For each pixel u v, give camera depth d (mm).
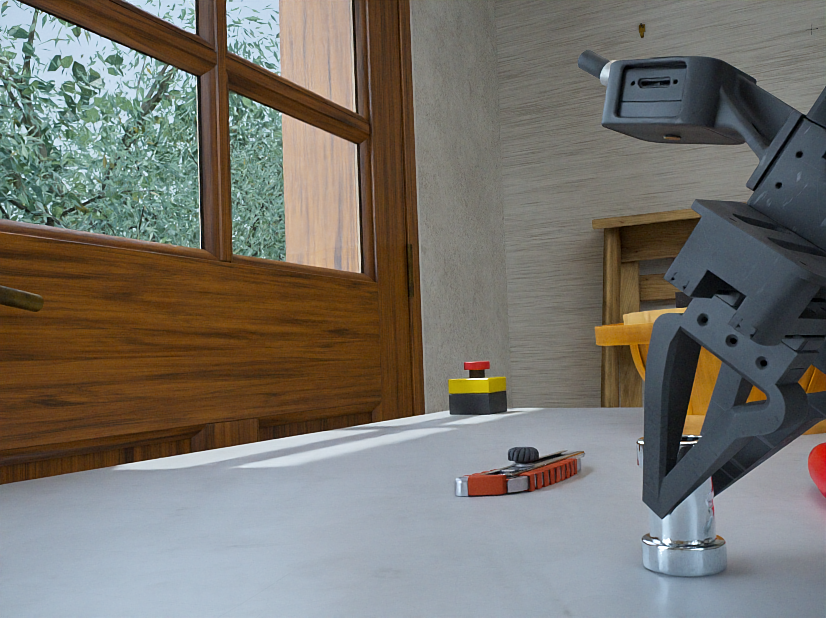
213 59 1070
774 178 282
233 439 1055
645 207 1855
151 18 975
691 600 276
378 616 271
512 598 286
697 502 307
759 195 285
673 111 302
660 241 1780
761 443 317
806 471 546
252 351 1100
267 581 320
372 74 1447
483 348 1845
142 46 969
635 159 1869
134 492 566
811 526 381
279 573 332
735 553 336
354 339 1339
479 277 1849
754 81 315
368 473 617
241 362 1078
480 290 1850
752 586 289
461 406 1212
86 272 860
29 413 789
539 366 1962
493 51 2014
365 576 322
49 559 372
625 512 430
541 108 1978
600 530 389
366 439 885
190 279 1000
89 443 852
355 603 287
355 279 1365
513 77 2014
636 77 313
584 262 1919
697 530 306
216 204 1062
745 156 1760
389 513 453
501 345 1948
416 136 1593
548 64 1973
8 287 711
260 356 1115
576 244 1929
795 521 393
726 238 231
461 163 1790
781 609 263
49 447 808
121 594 309
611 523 404
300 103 1248
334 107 1337
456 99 1786
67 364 831
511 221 2006
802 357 252
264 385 1119
